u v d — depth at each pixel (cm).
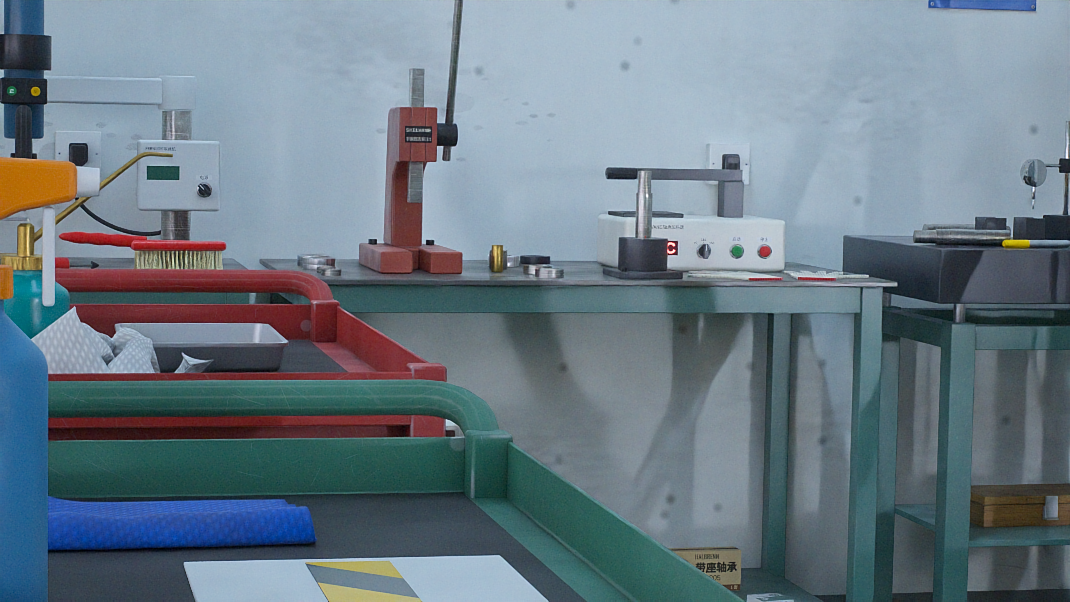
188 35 447.5
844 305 419.5
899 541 487.0
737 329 475.7
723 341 475.3
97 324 252.5
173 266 395.3
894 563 487.1
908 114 479.9
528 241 465.0
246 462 161.7
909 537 487.4
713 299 414.1
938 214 483.0
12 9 398.6
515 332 465.9
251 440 161.6
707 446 476.4
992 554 491.7
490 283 402.7
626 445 472.7
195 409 165.5
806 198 476.6
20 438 114.6
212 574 131.9
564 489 145.5
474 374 464.8
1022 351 489.5
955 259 420.6
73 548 139.0
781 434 472.2
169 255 395.6
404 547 142.8
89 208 446.1
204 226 451.1
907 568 487.9
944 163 482.4
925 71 479.9
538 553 142.0
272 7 450.5
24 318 235.0
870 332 420.4
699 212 472.0
